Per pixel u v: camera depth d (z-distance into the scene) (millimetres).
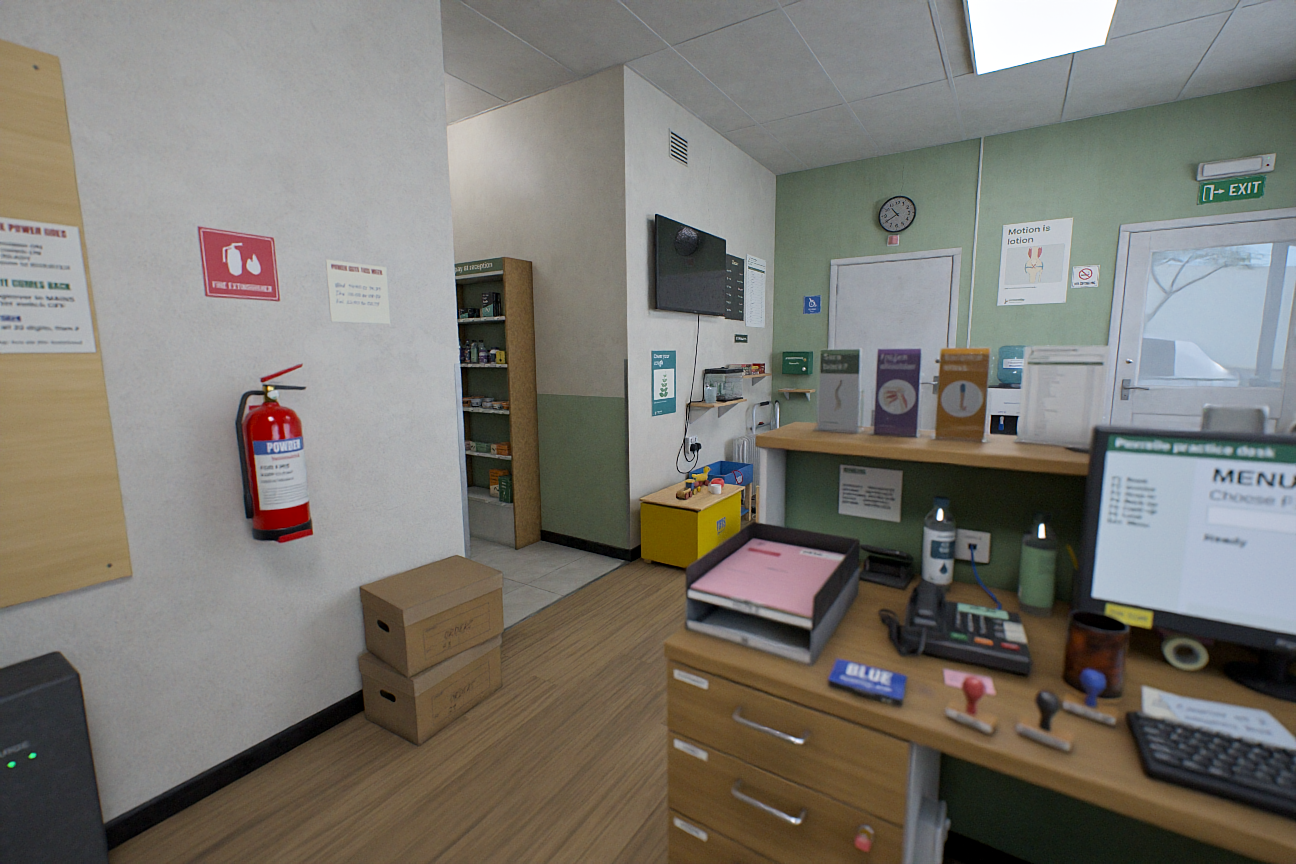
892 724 844
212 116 1550
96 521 1394
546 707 2039
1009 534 1263
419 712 1835
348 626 1975
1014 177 4083
